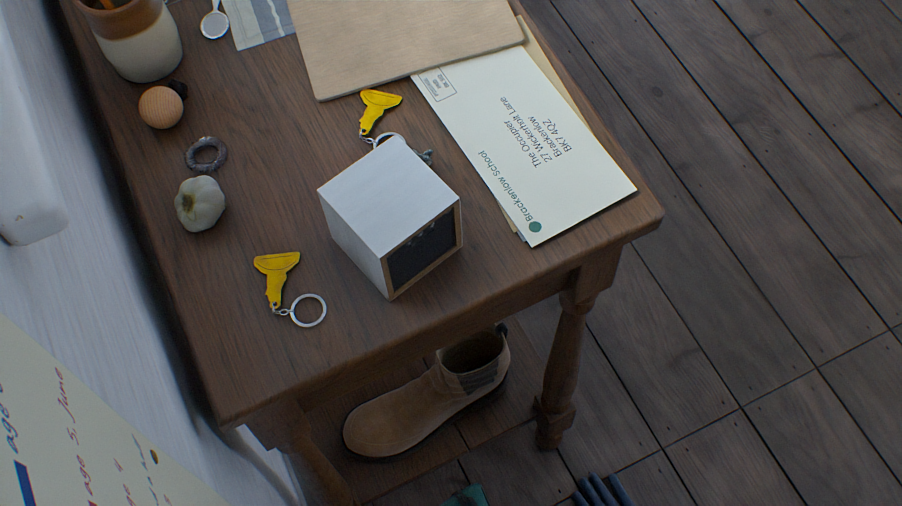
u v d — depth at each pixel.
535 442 1.501
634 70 1.856
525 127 0.826
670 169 1.741
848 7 1.911
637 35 1.899
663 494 1.452
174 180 0.820
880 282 1.611
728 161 1.743
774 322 1.584
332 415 1.366
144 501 0.479
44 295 0.470
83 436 0.423
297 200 0.804
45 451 0.366
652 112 1.805
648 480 1.464
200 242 0.788
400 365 0.889
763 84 1.826
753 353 1.558
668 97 1.821
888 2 1.913
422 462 1.327
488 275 0.762
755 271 1.631
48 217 0.439
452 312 0.748
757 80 1.831
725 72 1.844
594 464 1.479
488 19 0.883
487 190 0.801
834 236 1.658
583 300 0.951
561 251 0.769
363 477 1.320
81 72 1.024
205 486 0.652
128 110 0.859
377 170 0.720
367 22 0.892
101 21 0.794
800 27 1.891
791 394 1.521
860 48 1.859
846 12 1.905
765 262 1.639
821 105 1.796
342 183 0.715
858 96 1.802
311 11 0.901
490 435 1.342
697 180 1.726
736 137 1.769
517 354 1.400
